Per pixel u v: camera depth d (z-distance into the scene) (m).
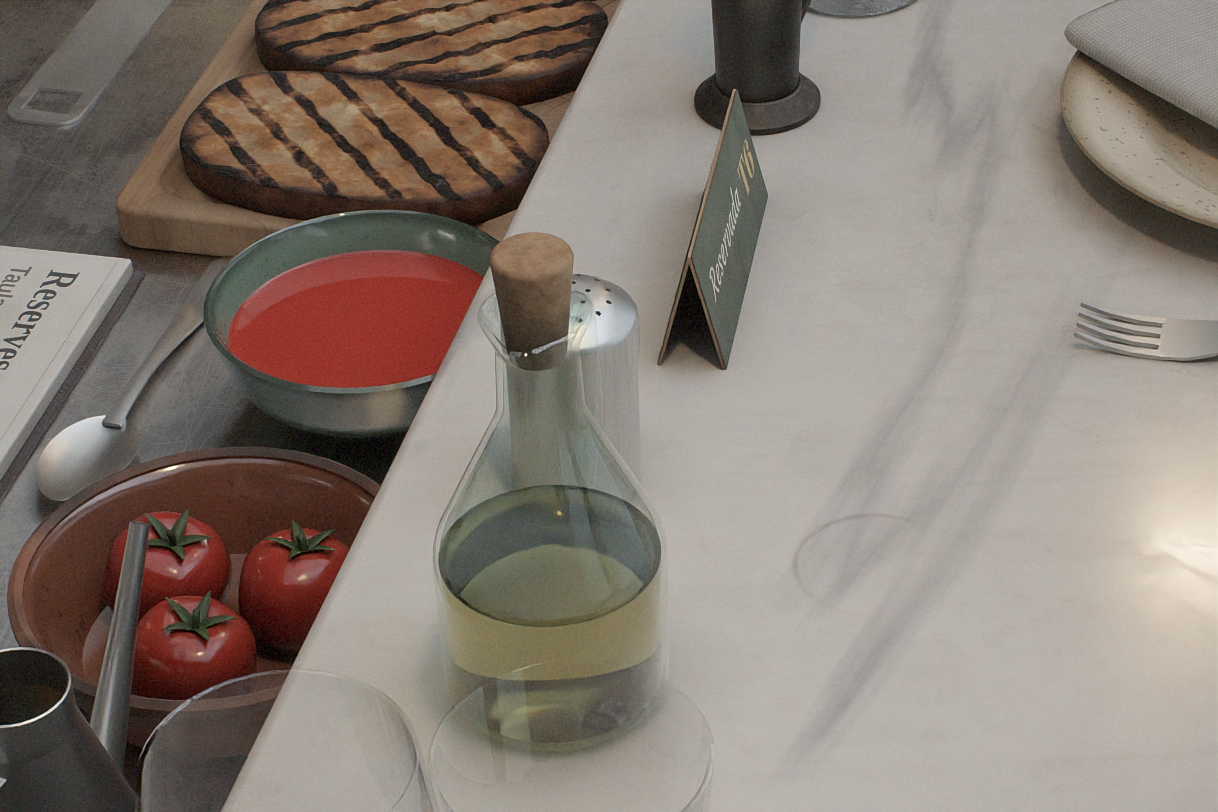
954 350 1.107
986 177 1.203
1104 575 1.000
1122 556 1.008
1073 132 1.185
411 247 1.344
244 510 1.218
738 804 0.918
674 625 0.987
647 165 1.219
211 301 1.289
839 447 1.062
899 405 1.081
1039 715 0.946
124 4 1.612
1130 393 1.082
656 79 1.275
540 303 0.863
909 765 0.930
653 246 1.171
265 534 1.219
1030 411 1.075
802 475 1.050
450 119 1.431
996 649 0.972
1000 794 0.918
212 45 1.577
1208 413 1.070
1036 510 1.029
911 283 1.144
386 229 1.343
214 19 1.600
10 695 1.027
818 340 1.115
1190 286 1.135
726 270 1.120
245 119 1.439
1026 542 1.016
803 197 1.195
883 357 1.105
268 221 1.396
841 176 1.207
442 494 1.048
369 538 1.030
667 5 1.327
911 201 1.190
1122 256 1.153
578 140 1.237
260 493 1.215
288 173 1.398
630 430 1.023
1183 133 1.211
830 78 1.270
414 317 1.304
